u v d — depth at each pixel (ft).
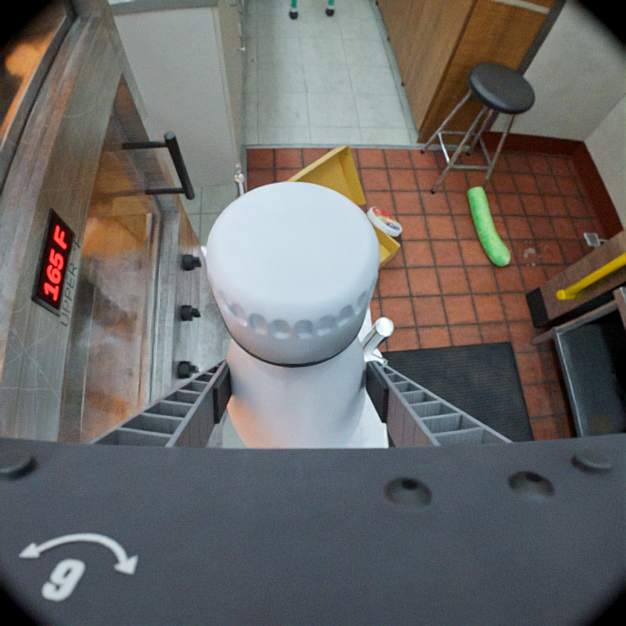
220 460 0.175
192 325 2.136
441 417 0.332
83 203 0.913
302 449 0.187
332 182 5.469
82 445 0.180
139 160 1.559
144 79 4.146
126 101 1.262
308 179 5.199
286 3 8.295
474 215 6.246
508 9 4.370
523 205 6.655
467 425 0.331
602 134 6.315
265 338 0.286
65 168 0.819
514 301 5.931
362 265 0.272
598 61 4.975
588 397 4.782
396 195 6.448
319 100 7.111
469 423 0.328
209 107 4.678
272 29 7.850
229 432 2.113
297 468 0.170
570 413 5.363
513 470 0.168
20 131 0.744
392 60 7.779
